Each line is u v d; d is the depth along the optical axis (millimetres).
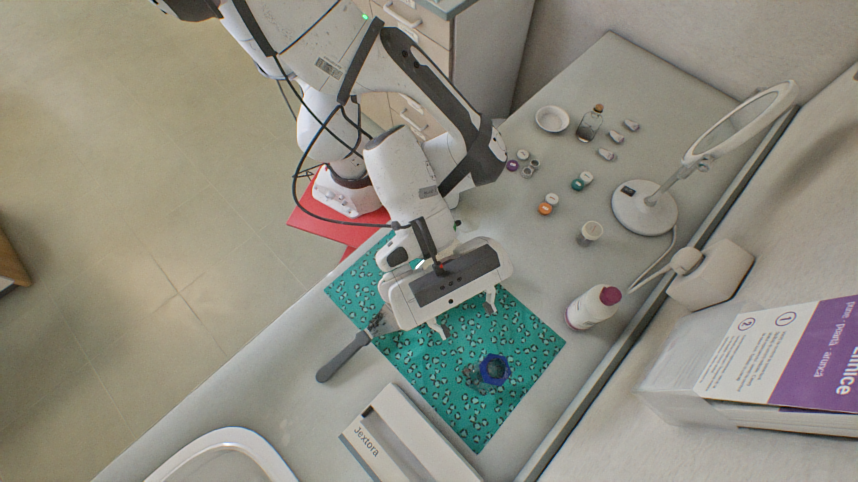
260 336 710
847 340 222
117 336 1447
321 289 751
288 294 1524
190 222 1665
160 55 2133
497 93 1437
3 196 1720
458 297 536
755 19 843
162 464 618
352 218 986
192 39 2193
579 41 1199
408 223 483
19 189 1737
